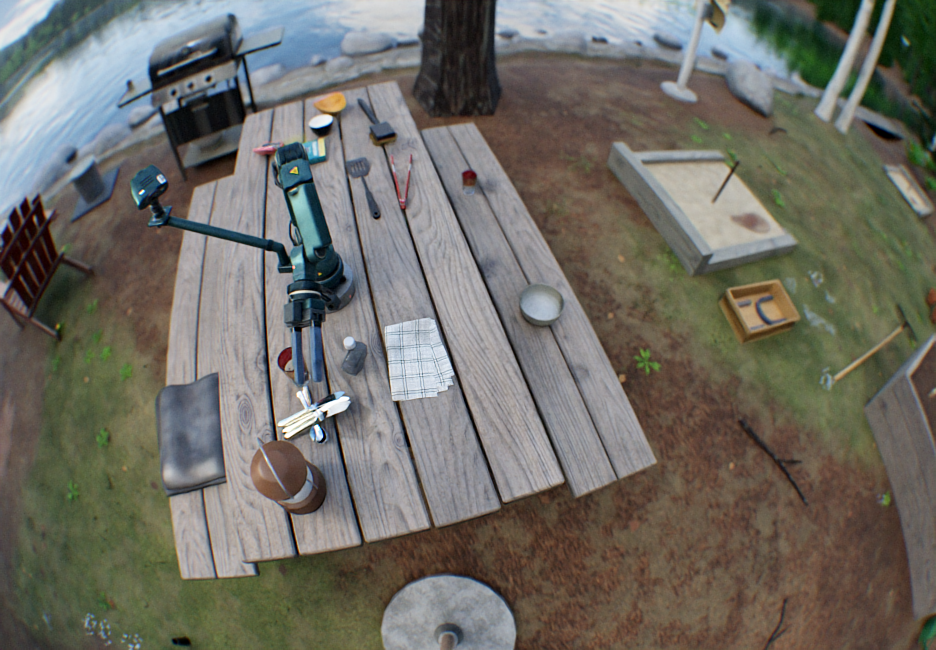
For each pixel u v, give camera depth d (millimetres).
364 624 1268
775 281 2124
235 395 962
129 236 2264
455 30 2469
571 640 1262
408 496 867
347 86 3281
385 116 1649
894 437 1512
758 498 1554
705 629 1240
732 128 3385
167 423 1143
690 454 1684
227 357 1017
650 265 2263
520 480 899
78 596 1000
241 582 1290
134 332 1863
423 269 1213
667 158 2737
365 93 1772
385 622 1243
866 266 2516
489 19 2421
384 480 883
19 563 910
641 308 2098
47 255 1721
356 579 1366
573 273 2196
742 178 2885
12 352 1664
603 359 1431
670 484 1611
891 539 1295
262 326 1076
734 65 3775
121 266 2116
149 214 2380
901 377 1468
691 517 1527
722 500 1561
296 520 815
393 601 1292
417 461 913
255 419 934
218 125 2364
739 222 2506
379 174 1426
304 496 760
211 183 1883
